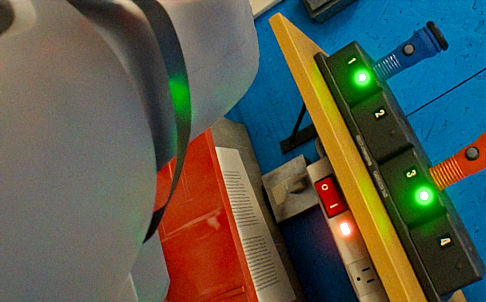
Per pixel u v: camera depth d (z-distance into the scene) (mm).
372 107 474
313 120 447
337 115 479
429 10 718
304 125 774
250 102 862
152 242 92
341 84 507
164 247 440
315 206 687
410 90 687
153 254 91
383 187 433
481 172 579
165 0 77
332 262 651
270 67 866
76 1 65
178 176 71
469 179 585
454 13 690
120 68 53
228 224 413
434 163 623
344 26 804
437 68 674
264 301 527
